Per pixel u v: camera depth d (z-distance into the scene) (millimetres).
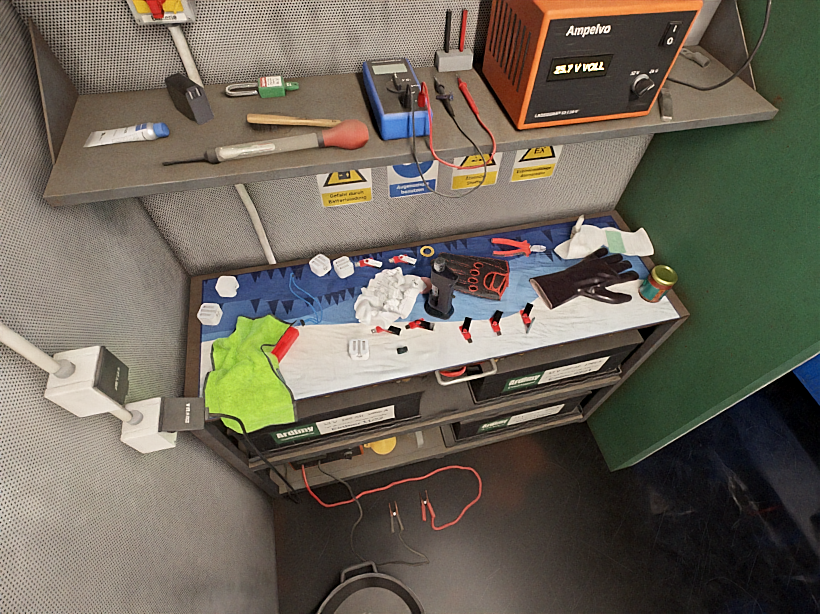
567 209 1338
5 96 583
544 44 626
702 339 1139
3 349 501
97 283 718
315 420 1156
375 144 712
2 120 569
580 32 625
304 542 1520
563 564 1522
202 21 709
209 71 772
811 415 1894
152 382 844
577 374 1395
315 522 1557
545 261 1227
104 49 707
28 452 510
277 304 1098
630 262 1214
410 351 1041
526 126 736
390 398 1154
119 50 713
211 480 1047
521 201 1255
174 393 933
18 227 562
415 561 1504
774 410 1898
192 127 713
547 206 1302
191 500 918
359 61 824
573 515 1614
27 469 504
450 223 1255
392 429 1321
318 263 1142
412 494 1627
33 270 574
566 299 1119
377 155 696
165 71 754
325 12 744
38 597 486
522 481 1674
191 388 962
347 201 1091
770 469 1750
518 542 1554
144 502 737
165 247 1033
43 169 634
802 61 793
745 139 926
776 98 849
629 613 1451
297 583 1451
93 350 588
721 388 1108
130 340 790
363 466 1612
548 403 1564
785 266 892
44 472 528
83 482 594
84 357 582
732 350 1055
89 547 582
